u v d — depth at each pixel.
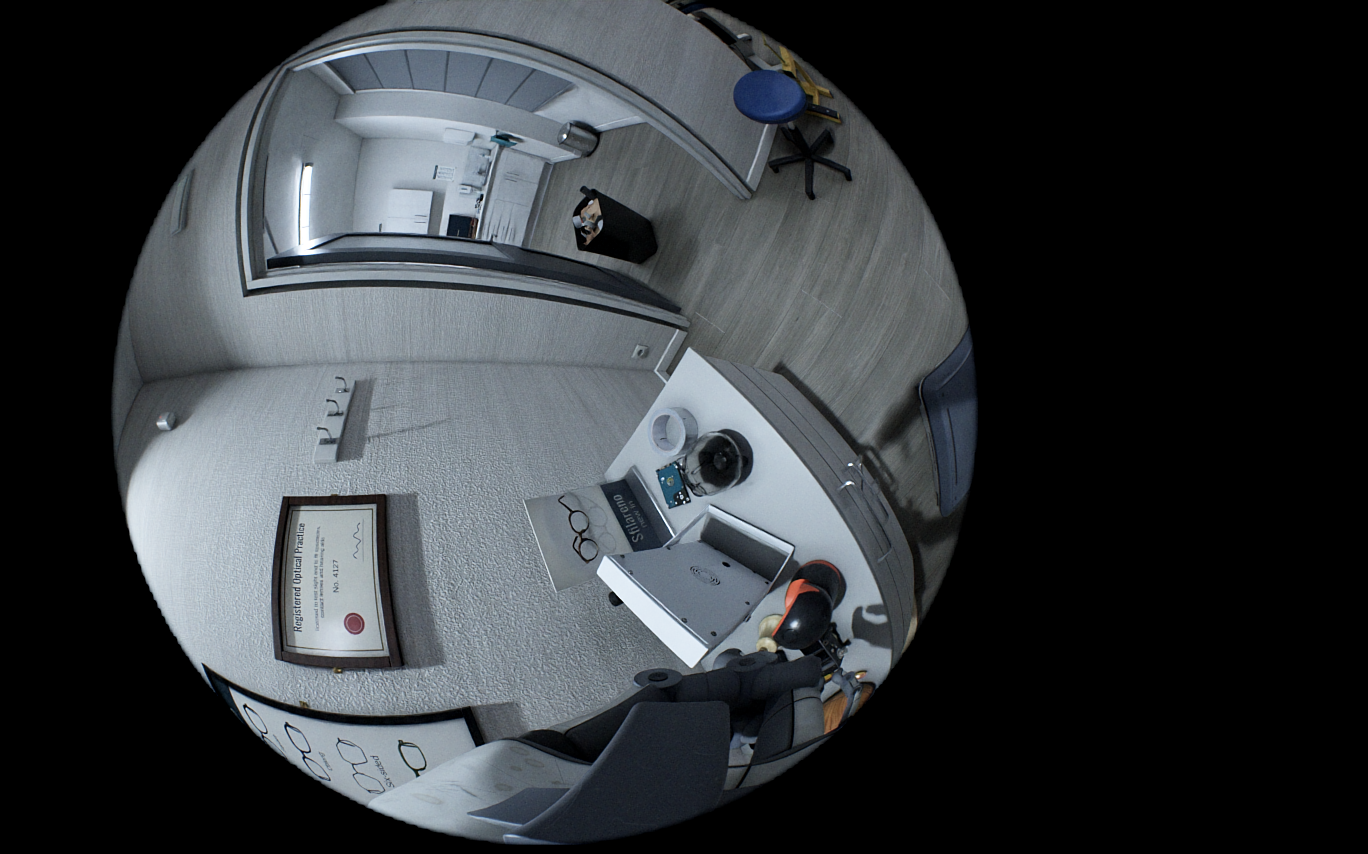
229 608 0.176
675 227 1.313
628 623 0.465
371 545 0.443
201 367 0.485
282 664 0.175
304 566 0.344
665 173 1.264
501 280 0.864
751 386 0.491
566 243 2.543
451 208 3.010
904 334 0.328
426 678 0.292
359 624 0.317
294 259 0.578
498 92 1.201
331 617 0.301
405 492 0.572
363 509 0.493
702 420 0.479
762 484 0.355
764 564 0.326
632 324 1.208
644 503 0.615
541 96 1.207
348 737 0.126
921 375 0.271
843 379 0.619
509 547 0.552
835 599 0.166
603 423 0.991
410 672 0.291
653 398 1.258
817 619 0.145
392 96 1.067
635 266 1.688
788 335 0.834
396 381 0.845
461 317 0.910
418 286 0.785
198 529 0.227
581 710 0.300
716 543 0.429
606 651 0.409
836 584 0.177
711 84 0.384
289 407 0.606
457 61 0.694
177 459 0.269
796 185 0.578
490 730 0.242
